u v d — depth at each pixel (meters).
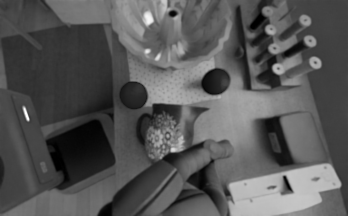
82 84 1.064
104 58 1.113
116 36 0.341
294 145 0.274
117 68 0.326
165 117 0.218
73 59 1.094
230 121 0.321
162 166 0.063
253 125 0.323
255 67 0.332
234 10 0.377
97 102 1.047
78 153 0.746
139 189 0.052
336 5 0.394
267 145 0.317
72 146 0.750
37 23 1.128
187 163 0.070
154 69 0.331
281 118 0.283
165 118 0.217
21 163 0.281
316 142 0.278
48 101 1.025
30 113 0.349
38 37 1.108
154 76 0.328
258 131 0.321
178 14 0.260
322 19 0.427
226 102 0.329
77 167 0.734
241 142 0.314
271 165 0.310
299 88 0.348
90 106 1.039
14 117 0.304
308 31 0.467
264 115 0.329
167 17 0.258
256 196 0.231
